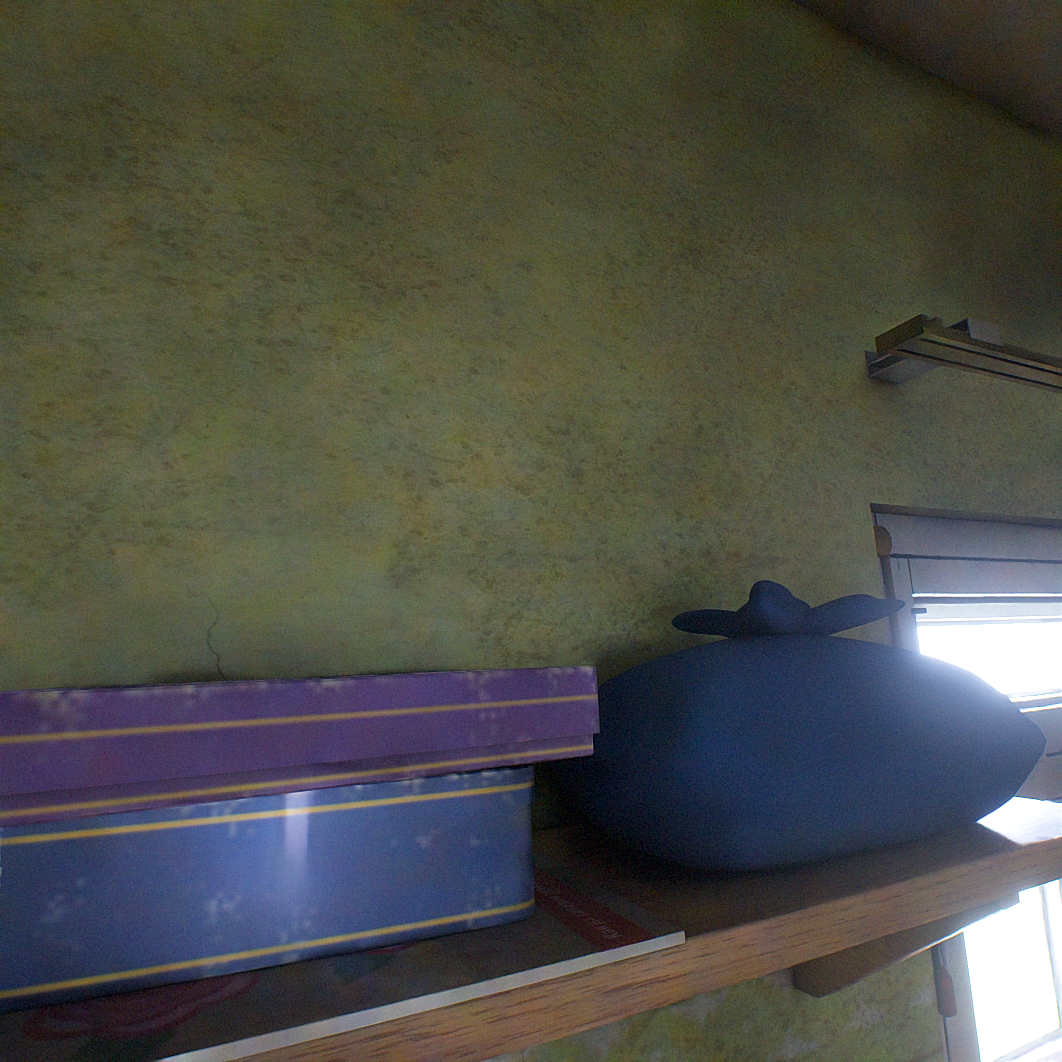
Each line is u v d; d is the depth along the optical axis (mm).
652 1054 459
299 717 246
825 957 492
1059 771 754
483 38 570
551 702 298
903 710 369
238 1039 197
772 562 592
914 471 699
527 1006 236
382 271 489
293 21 498
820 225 713
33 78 414
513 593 483
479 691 283
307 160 481
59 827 229
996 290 838
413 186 513
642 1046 458
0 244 389
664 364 584
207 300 433
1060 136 998
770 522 600
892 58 844
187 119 450
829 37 793
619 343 567
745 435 608
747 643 396
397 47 532
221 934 241
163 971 233
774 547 596
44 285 395
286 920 249
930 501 701
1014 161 927
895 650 417
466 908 273
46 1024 209
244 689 238
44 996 220
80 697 214
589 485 527
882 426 691
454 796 277
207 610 398
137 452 399
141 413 404
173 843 240
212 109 458
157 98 444
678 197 631
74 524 378
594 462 534
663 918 290
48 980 221
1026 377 682
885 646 421
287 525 427
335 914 255
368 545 446
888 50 843
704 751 321
